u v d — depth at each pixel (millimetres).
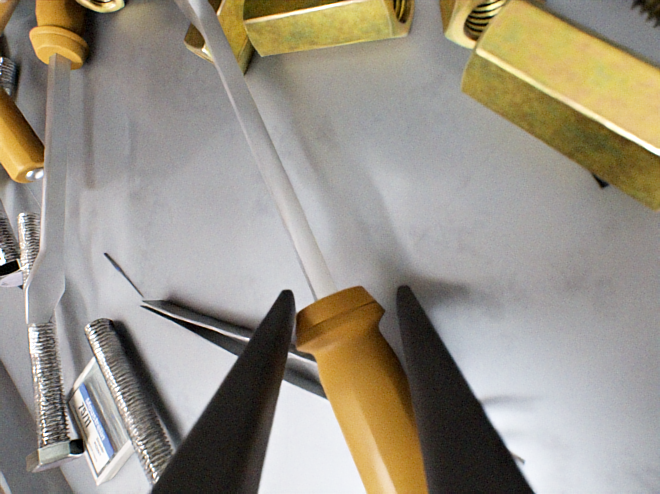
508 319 111
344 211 139
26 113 260
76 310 218
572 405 103
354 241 137
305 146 149
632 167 84
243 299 160
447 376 79
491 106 99
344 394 100
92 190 217
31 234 228
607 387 99
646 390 96
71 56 215
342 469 133
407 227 128
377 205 133
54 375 199
